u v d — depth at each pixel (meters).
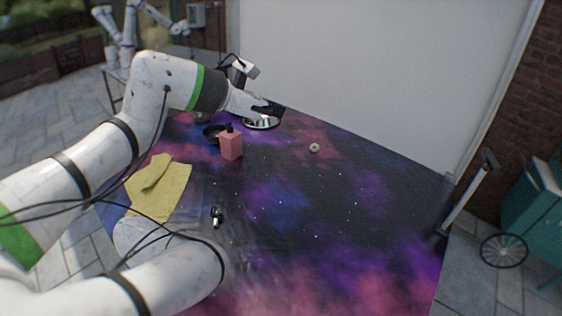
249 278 0.657
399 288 0.620
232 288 0.627
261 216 0.851
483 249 1.491
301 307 0.589
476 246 1.524
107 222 0.763
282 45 1.361
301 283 0.650
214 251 0.460
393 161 1.150
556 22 0.798
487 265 1.367
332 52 1.182
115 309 0.179
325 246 0.756
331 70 1.244
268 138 1.261
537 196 0.991
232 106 0.481
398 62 0.978
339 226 0.824
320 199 0.928
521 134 1.252
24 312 0.105
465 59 0.757
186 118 1.421
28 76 4.703
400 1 0.816
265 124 1.327
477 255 1.453
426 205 0.904
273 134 1.295
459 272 1.357
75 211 0.277
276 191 0.955
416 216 0.857
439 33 0.780
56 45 5.705
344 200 0.926
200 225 0.802
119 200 0.857
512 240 1.192
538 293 1.094
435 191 0.975
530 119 1.163
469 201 1.803
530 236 1.069
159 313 0.243
